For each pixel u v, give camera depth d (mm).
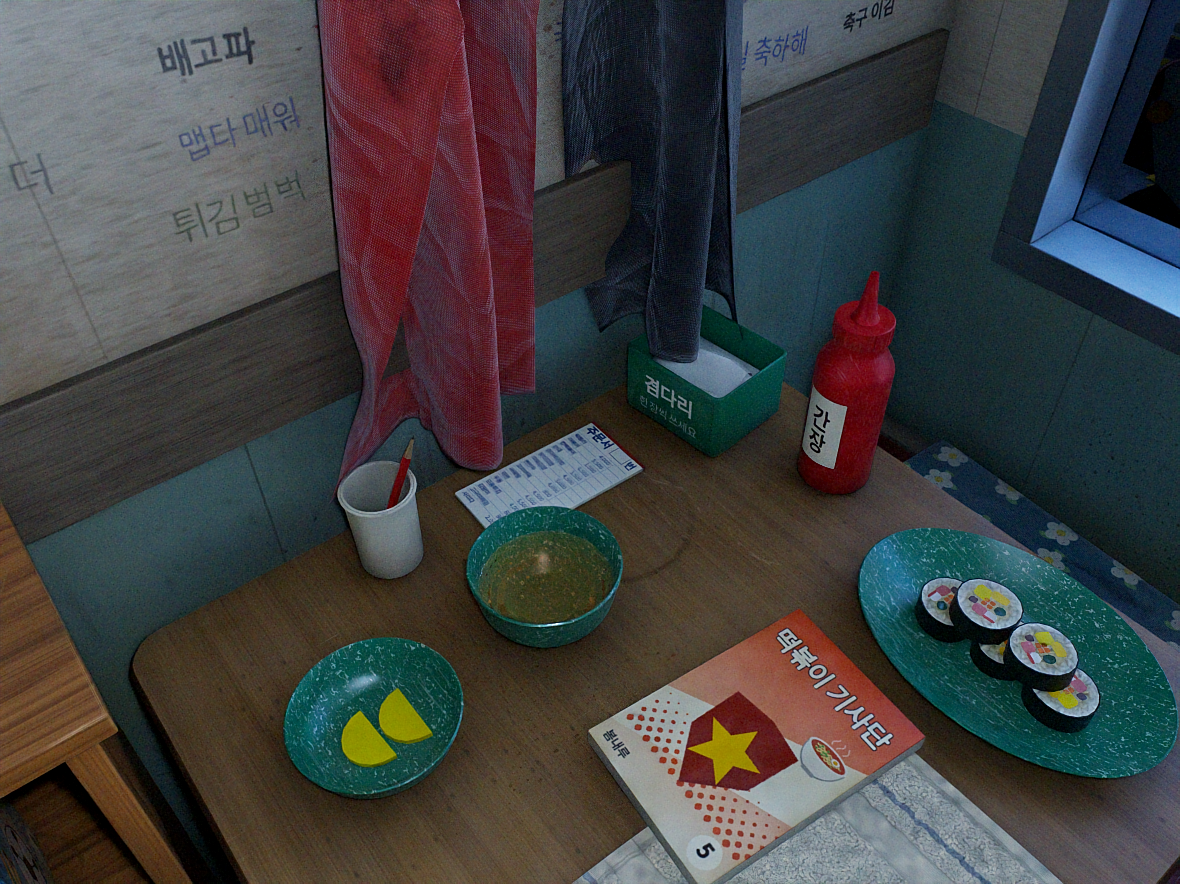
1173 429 1052
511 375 873
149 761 889
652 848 639
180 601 810
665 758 667
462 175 627
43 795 773
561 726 709
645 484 878
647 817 643
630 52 781
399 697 717
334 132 613
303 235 698
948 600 752
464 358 742
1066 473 1187
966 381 1246
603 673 740
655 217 869
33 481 657
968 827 647
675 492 871
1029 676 690
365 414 755
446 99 592
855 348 765
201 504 770
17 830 694
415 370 812
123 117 581
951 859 632
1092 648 735
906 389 1333
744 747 673
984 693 718
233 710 721
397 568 798
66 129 566
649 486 876
